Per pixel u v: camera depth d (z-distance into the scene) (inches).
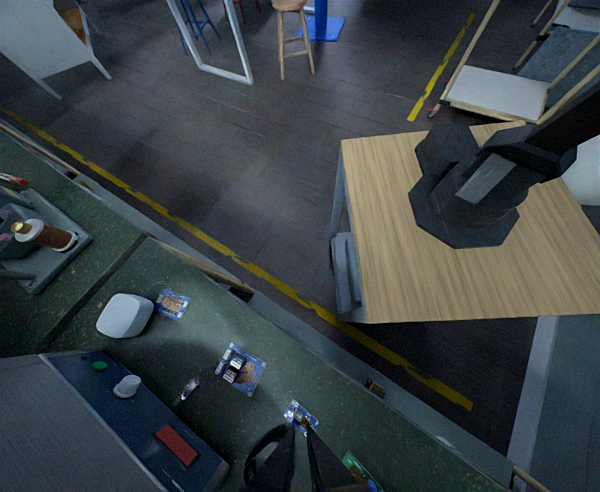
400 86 65.96
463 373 36.12
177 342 13.32
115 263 16.16
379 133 59.20
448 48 71.05
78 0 117.64
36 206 18.31
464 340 37.98
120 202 50.20
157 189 59.00
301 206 52.30
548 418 29.70
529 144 9.85
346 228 48.80
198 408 11.84
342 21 83.27
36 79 74.47
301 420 11.07
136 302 13.26
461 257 15.04
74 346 13.84
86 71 88.18
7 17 62.47
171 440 9.71
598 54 45.07
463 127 16.93
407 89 65.12
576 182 32.25
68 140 71.35
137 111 73.98
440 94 62.90
